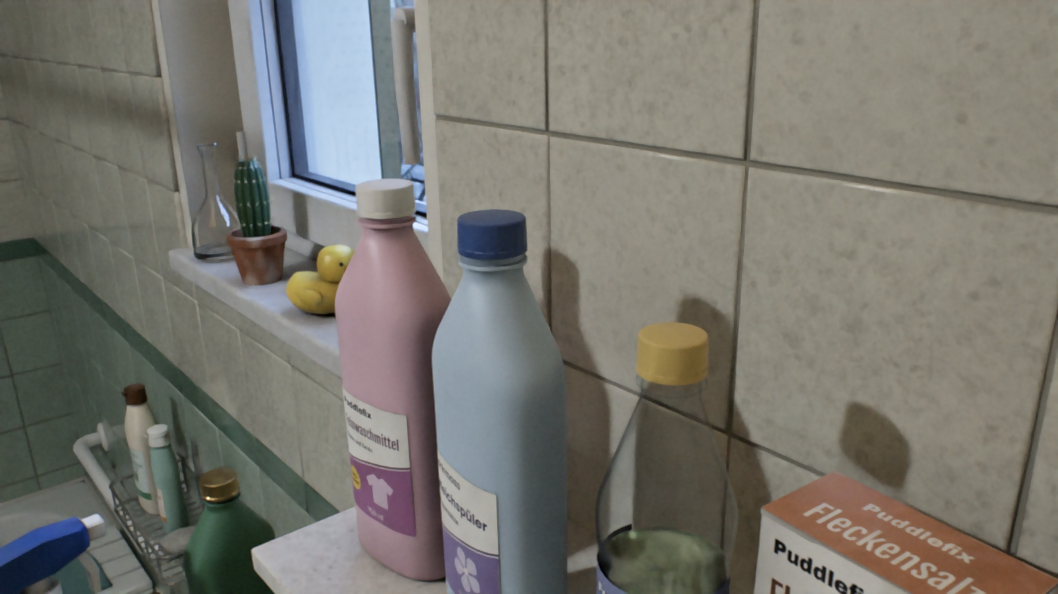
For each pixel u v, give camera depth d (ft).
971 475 1.209
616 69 1.560
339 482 3.050
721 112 1.402
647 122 1.531
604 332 1.752
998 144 1.080
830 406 1.368
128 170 4.294
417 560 1.755
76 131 4.986
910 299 1.220
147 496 4.531
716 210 1.456
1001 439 1.163
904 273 1.218
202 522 2.548
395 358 1.607
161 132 3.727
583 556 1.858
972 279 1.145
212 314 3.747
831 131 1.256
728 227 1.445
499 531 1.392
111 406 6.076
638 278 1.640
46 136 5.712
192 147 3.693
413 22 2.282
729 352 1.507
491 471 1.359
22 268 7.100
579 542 1.907
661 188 1.542
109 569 6.380
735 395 1.518
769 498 1.511
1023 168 1.063
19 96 6.153
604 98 1.600
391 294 1.588
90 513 7.307
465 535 1.462
